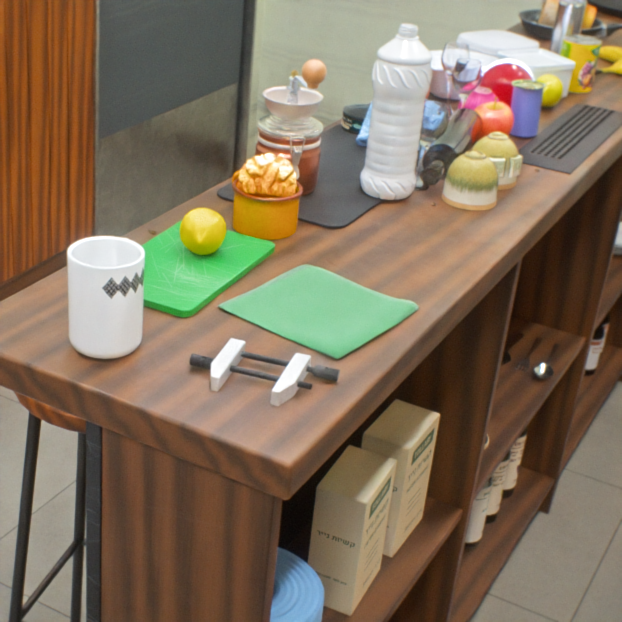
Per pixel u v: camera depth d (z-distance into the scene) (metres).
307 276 1.490
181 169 4.402
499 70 2.110
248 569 1.217
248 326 1.368
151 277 1.450
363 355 1.320
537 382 2.414
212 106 4.464
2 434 3.030
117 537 1.310
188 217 1.495
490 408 1.908
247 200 1.580
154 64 4.029
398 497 1.823
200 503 1.216
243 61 4.560
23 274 3.655
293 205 1.592
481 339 1.856
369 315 1.398
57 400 1.258
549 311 2.629
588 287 2.557
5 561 2.581
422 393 1.957
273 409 1.206
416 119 1.693
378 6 4.274
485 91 2.064
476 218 1.711
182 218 1.652
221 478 1.186
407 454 1.781
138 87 3.986
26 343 1.303
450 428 1.954
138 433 1.211
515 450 2.635
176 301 1.395
